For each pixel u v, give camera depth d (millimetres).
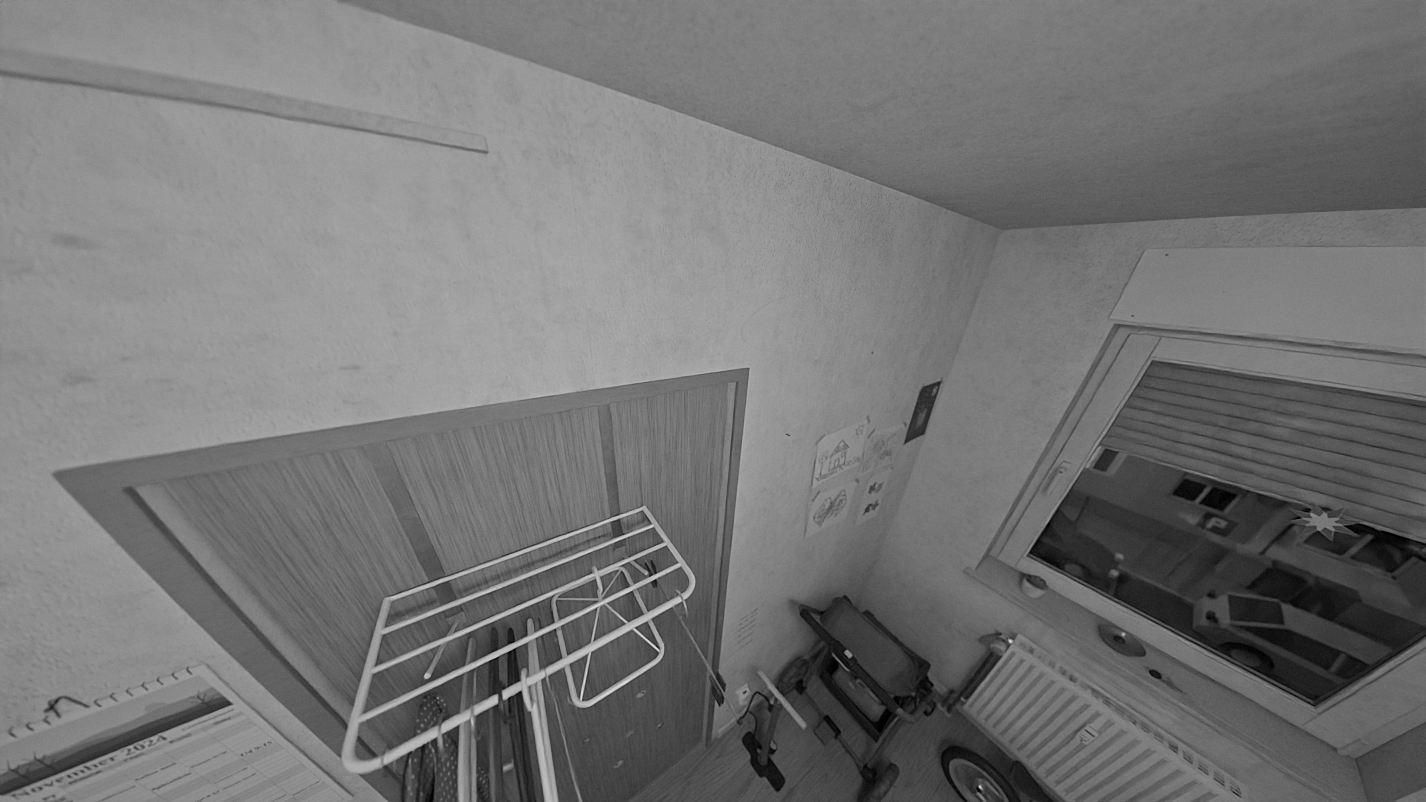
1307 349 881
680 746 1491
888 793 1457
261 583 435
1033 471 1370
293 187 312
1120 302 1030
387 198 351
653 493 786
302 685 479
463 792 371
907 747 1611
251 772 481
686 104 455
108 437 303
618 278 522
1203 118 410
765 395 833
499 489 574
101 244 264
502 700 404
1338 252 732
